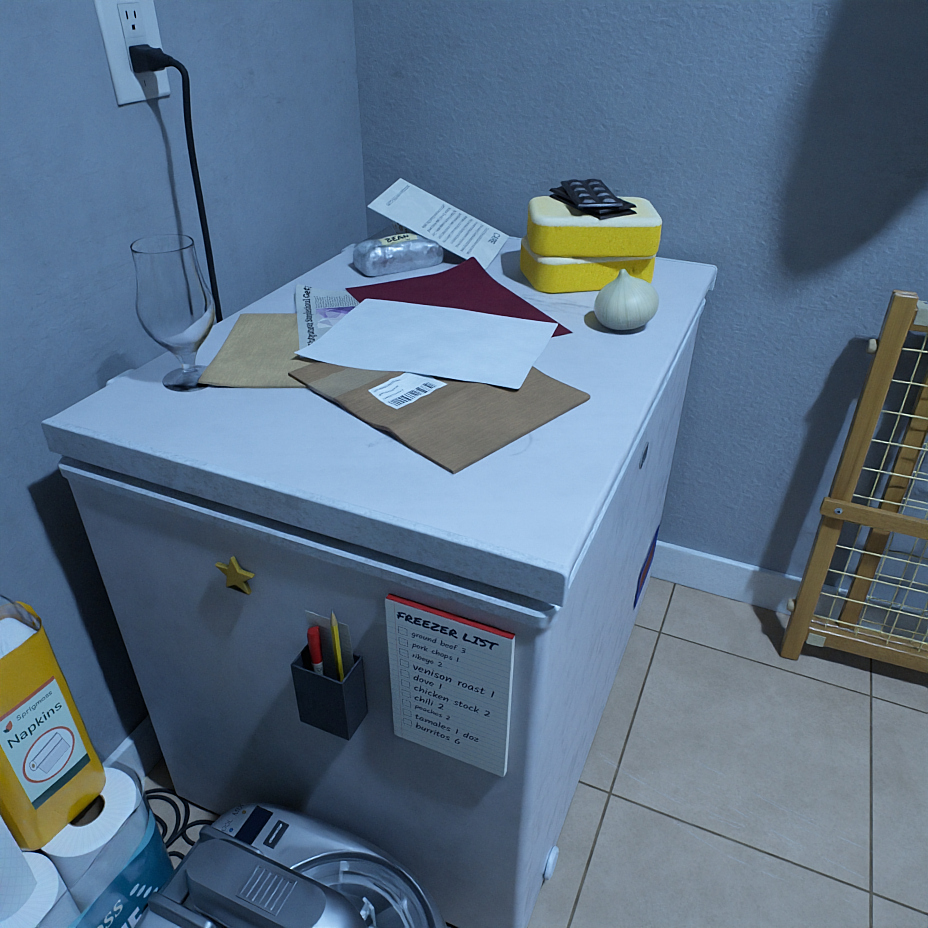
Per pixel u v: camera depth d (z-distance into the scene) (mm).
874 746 1275
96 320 943
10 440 872
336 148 1325
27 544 927
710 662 1423
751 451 1392
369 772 909
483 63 1235
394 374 879
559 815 1072
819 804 1187
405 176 1391
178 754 1104
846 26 1022
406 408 823
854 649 1374
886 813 1176
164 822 1151
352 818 987
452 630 700
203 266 1093
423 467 741
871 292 1176
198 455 757
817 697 1358
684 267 1214
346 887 923
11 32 766
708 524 1509
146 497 798
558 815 1061
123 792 870
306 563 752
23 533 918
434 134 1329
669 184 1214
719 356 1325
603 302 986
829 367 1259
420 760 851
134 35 891
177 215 1025
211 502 778
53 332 891
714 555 1538
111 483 811
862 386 1192
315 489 710
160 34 932
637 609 1483
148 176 965
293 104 1192
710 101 1132
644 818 1167
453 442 771
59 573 982
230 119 1074
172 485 771
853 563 1424
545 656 689
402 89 1311
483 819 860
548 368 918
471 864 923
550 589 632
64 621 1009
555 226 1062
